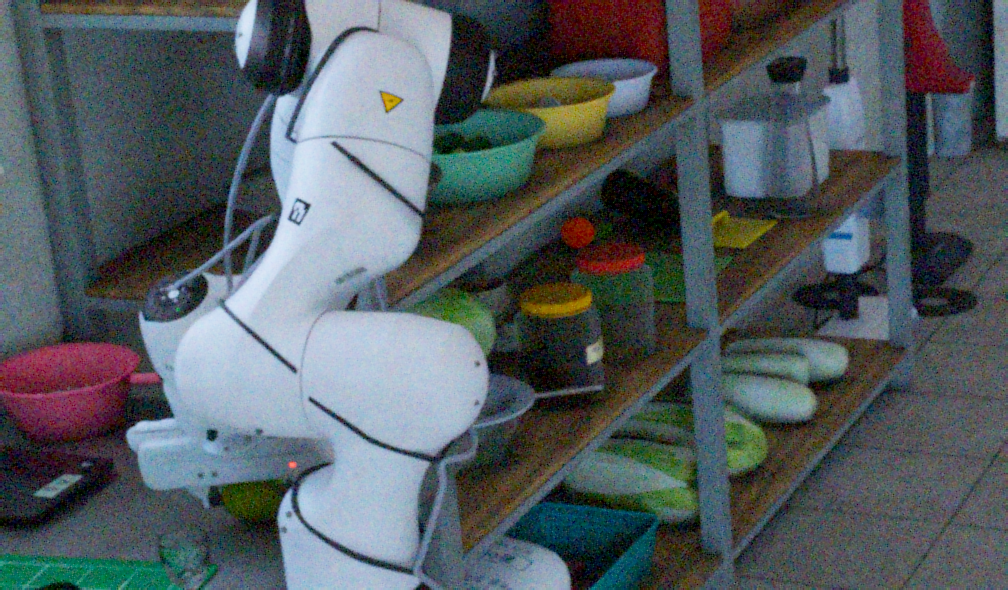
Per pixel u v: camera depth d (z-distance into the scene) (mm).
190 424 2383
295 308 1897
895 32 4574
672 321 3846
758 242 4207
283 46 2003
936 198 6077
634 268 3649
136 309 2964
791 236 4225
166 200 3219
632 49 3791
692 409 4246
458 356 1854
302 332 1882
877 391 4636
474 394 1864
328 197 1903
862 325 5067
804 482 4434
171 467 2463
